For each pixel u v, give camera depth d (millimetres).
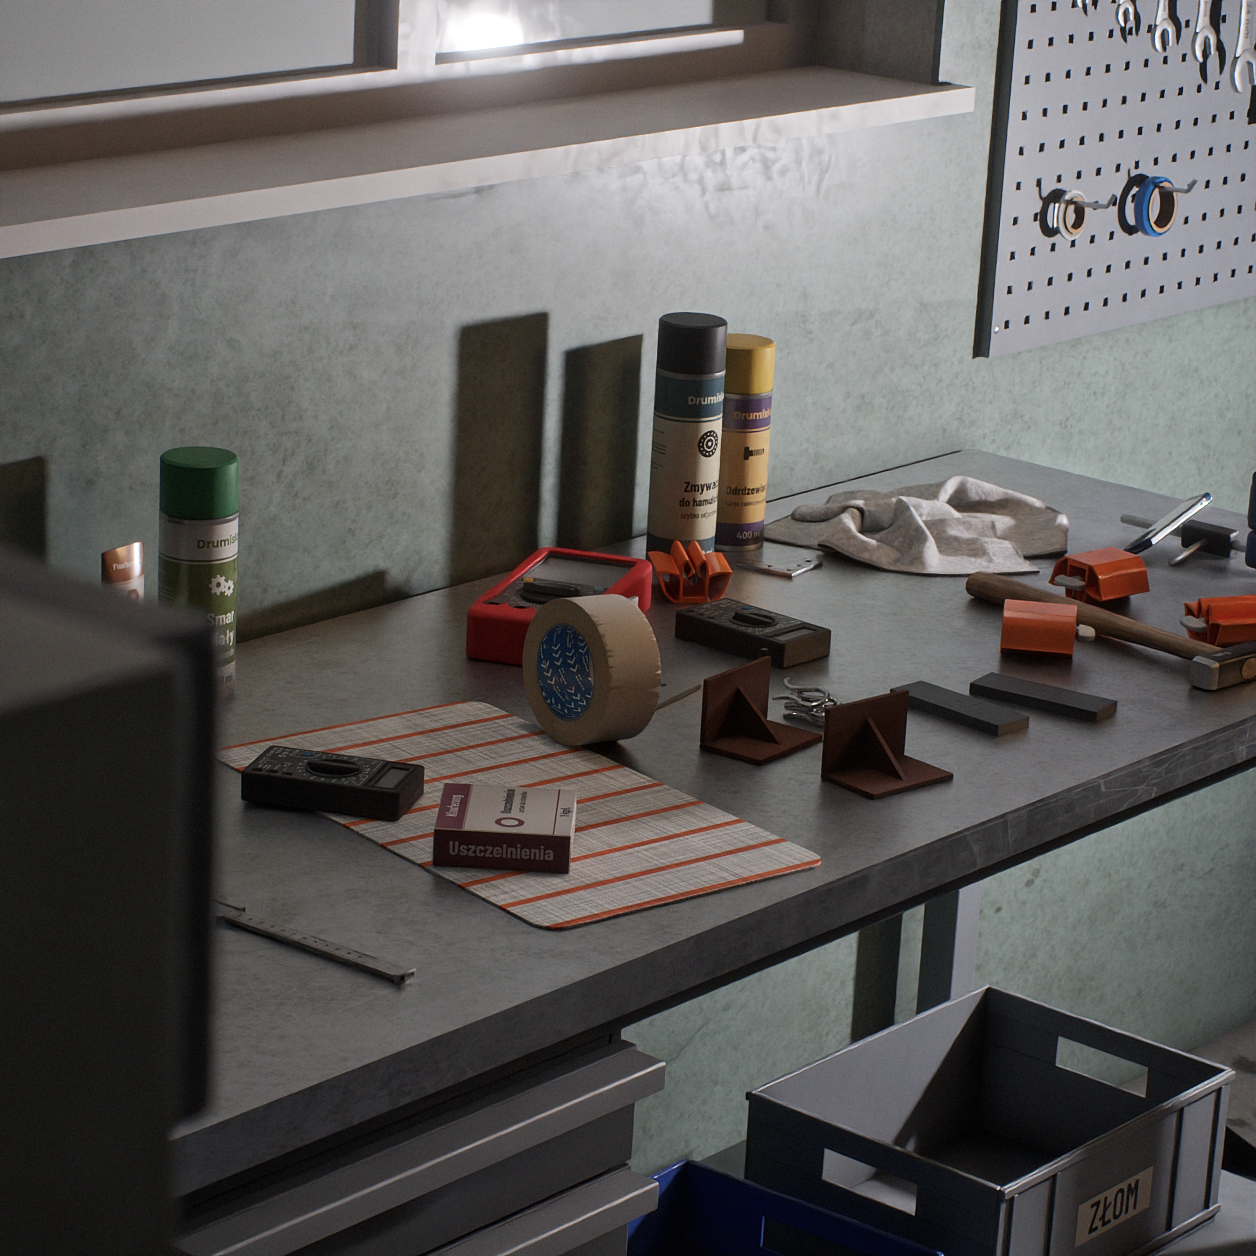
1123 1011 4566
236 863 2699
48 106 3140
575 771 2924
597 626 2932
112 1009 518
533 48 3607
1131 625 3321
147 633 555
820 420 3795
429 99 3476
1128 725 3113
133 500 3084
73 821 504
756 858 2758
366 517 3307
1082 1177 3542
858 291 3793
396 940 2573
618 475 3566
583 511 3538
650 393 3574
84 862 507
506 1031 2473
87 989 513
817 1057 4068
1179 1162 3678
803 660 3231
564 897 2662
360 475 3288
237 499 3026
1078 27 3959
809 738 3022
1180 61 4129
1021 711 3134
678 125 3497
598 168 3437
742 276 3641
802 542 3599
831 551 3579
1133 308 4175
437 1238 2518
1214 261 4285
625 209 3481
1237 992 4782
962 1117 3925
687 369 3417
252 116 3307
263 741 2955
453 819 2718
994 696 3161
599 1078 2587
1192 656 3269
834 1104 3729
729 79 3789
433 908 2634
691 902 2671
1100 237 4088
